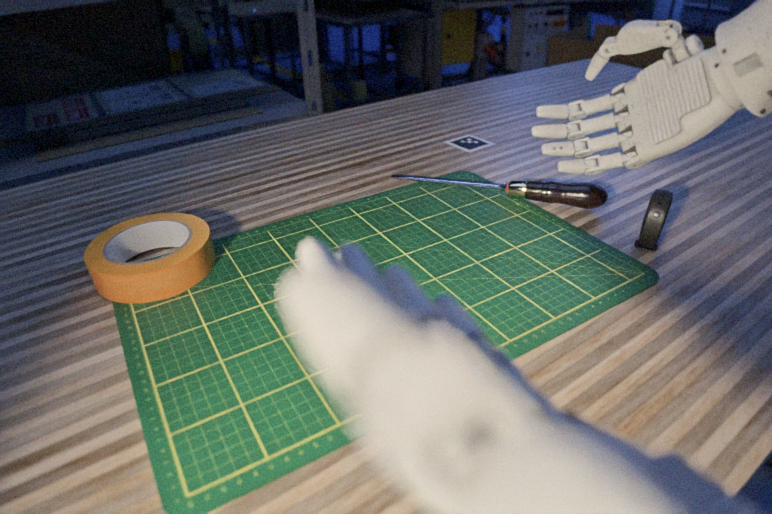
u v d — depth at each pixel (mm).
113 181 678
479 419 59
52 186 670
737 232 531
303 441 319
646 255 496
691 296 439
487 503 50
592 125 472
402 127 833
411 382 59
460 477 57
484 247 509
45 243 541
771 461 1159
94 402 351
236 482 295
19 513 279
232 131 958
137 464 308
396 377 61
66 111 1093
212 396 351
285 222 562
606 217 563
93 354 392
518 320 414
